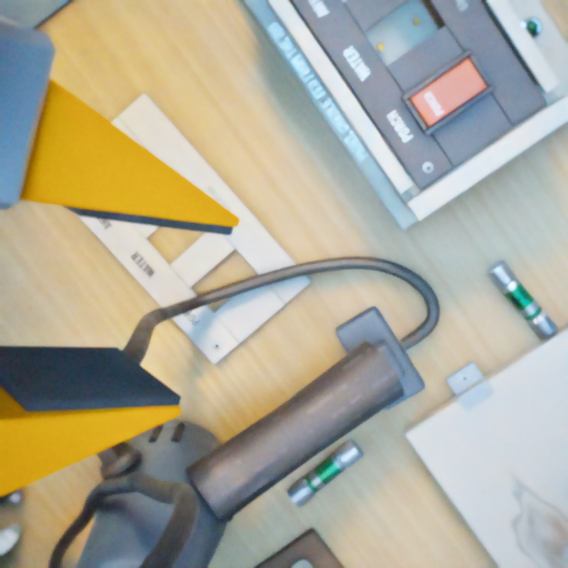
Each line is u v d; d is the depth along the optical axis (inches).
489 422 22.93
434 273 22.74
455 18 19.48
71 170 5.53
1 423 5.88
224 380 23.44
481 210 22.41
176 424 23.27
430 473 23.73
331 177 22.38
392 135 19.98
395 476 23.77
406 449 23.63
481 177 19.93
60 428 6.23
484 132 19.90
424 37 21.24
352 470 23.78
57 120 5.34
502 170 22.22
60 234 22.87
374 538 24.12
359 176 22.36
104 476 20.79
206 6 21.73
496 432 22.97
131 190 5.88
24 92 4.96
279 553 24.04
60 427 6.23
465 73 19.28
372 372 21.22
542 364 22.60
